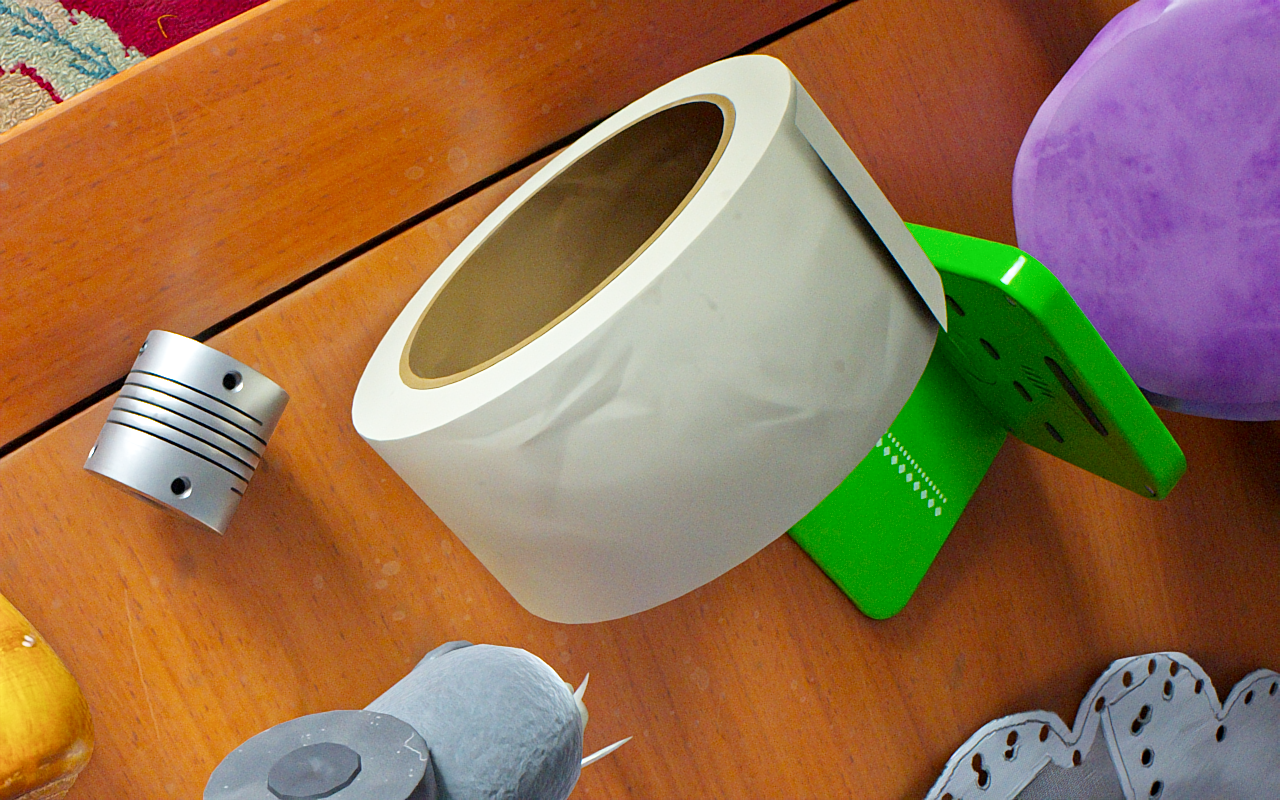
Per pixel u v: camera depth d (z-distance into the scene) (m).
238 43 0.301
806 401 0.224
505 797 0.161
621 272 0.229
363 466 0.323
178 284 0.308
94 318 0.306
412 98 0.310
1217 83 0.245
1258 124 0.244
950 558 0.359
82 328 0.306
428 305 0.302
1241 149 0.248
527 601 0.279
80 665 0.319
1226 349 0.266
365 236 0.314
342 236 0.313
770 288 0.218
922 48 0.333
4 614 0.294
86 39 0.776
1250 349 0.264
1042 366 0.286
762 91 0.235
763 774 0.357
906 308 0.228
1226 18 0.240
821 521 0.345
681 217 0.225
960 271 0.283
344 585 0.327
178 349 0.284
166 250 0.306
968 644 0.365
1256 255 0.255
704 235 0.215
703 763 0.353
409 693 0.168
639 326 0.220
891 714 0.363
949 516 0.352
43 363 0.306
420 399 0.264
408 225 0.324
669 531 0.239
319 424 0.319
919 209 0.340
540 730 0.164
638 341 0.222
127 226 0.304
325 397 0.319
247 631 0.324
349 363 0.318
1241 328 0.262
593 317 0.225
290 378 0.316
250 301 0.312
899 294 0.227
